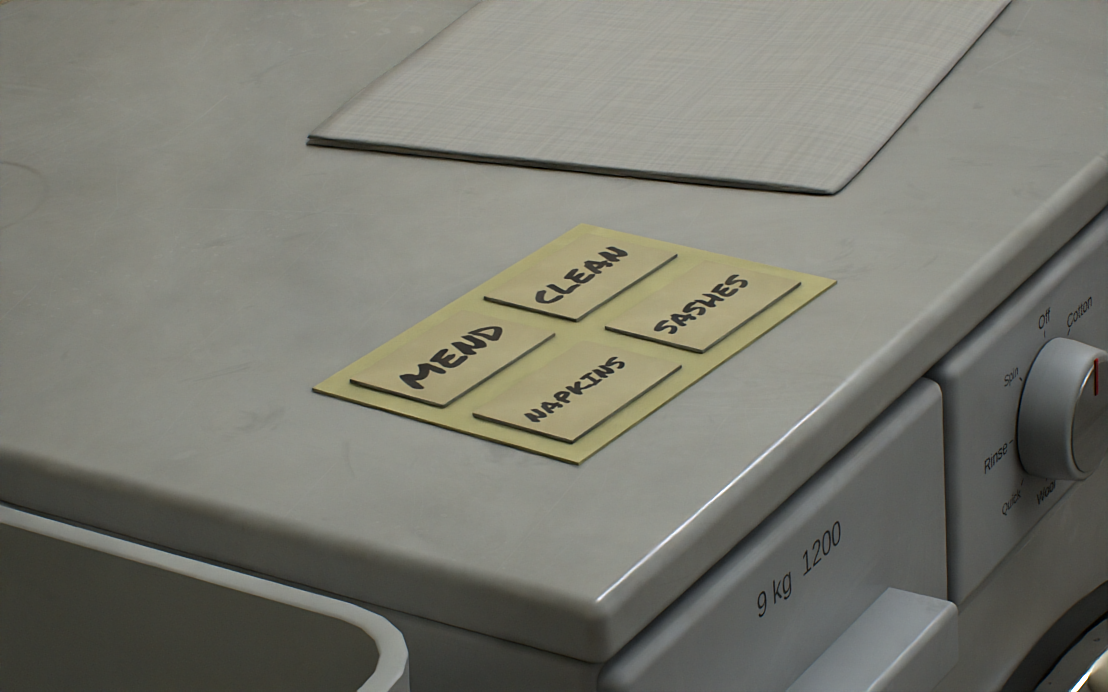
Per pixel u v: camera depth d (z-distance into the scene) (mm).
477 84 1243
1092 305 1139
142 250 1132
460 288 1077
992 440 1081
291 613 870
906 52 1234
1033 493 1122
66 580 921
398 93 1241
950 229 1087
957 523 1070
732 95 1210
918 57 1230
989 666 1127
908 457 1023
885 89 1201
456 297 1070
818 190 1124
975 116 1182
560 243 1102
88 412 1013
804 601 976
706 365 1003
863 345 1009
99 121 1259
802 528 965
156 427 998
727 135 1170
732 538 931
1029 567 1142
